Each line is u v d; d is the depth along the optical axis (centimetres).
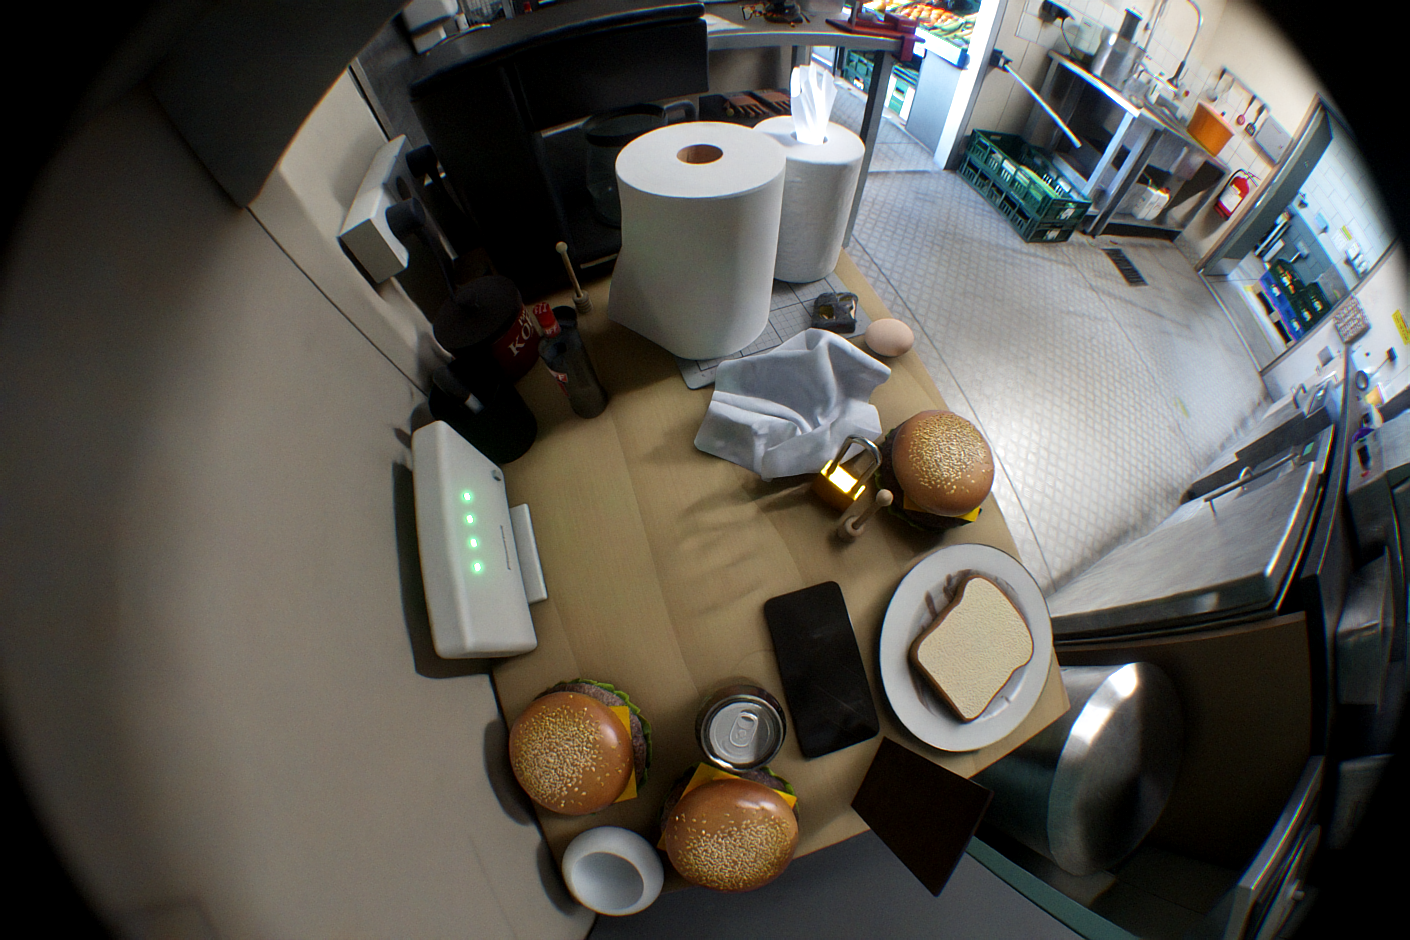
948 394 128.3
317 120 21.8
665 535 41.1
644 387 46.5
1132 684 40.8
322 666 18.4
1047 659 32.9
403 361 38.6
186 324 11.7
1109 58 68.8
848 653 35.8
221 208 12.9
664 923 29.0
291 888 8.4
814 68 28.8
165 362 10.3
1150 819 31.4
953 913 18.3
